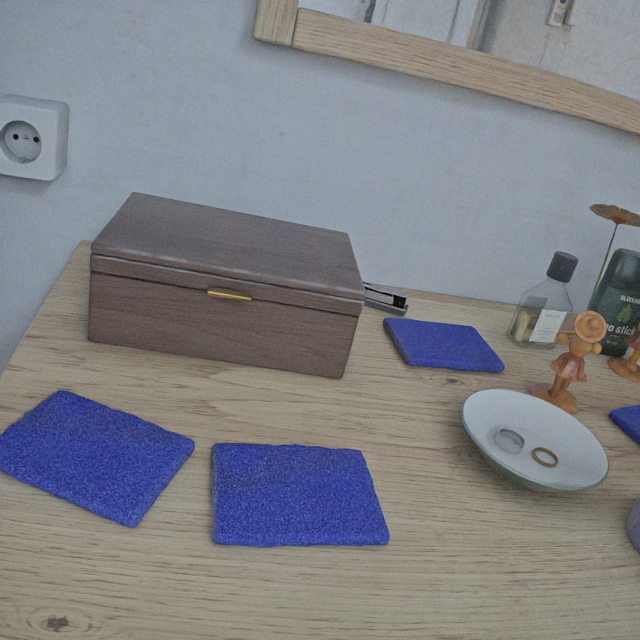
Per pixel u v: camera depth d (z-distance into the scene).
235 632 0.260
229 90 0.548
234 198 0.598
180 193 0.589
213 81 0.543
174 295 0.422
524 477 0.368
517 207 0.644
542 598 0.313
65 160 0.552
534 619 0.299
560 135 0.610
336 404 0.435
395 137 0.590
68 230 0.592
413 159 0.603
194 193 0.591
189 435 0.370
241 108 0.558
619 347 0.616
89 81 0.528
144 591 0.268
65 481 0.303
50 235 0.592
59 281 0.506
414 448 0.409
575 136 0.613
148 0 0.502
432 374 0.506
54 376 0.392
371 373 0.485
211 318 0.433
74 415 0.350
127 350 0.438
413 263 0.660
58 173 0.534
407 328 0.550
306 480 0.345
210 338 0.441
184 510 0.317
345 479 0.353
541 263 0.682
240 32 0.526
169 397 0.400
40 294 0.621
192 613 0.264
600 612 0.310
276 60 0.541
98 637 0.241
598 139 0.617
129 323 0.431
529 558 0.339
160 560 0.285
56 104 0.518
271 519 0.313
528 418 0.452
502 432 0.429
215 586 0.279
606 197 0.652
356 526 0.321
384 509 0.351
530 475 0.397
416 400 0.464
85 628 0.243
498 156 0.613
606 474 0.387
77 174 0.567
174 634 0.252
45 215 0.582
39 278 0.612
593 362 0.601
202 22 0.517
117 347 0.438
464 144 0.602
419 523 0.347
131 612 0.257
